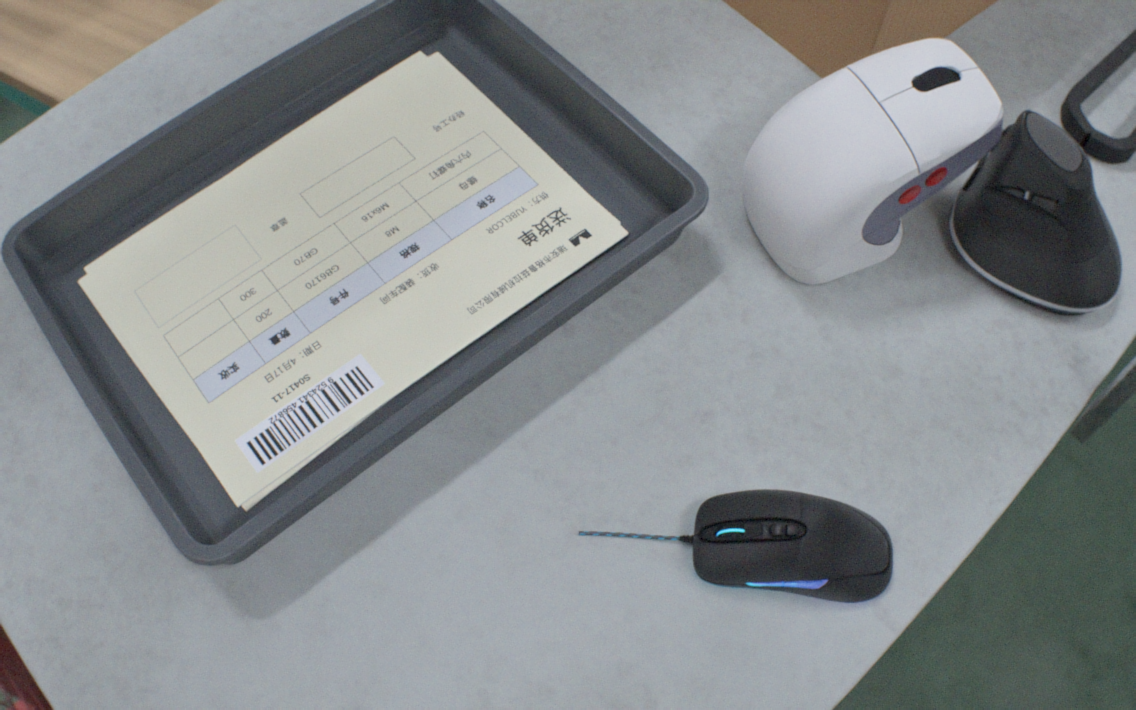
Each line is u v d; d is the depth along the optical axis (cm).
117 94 52.0
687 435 43.8
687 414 44.3
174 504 39.0
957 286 48.0
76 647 38.3
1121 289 48.5
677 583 40.8
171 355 44.0
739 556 39.6
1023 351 46.4
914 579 41.1
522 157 49.7
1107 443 146.9
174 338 44.4
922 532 42.1
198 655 38.5
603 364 45.3
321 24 54.6
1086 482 143.7
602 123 48.5
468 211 48.1
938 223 49.7
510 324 45.6
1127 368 43.2
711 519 40.8
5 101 172.0
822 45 52.3
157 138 46.2
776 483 42.9
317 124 50.4
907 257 48.6
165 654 38.4
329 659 38.8
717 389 44.9
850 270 47.5
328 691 38.2
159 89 52.2
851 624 40.1
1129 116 54.5
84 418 43.1
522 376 44.9
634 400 44.5
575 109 49.6
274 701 37.9
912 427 44.4
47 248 45.3
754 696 38.7
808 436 44.0
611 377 45.0
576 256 47.1
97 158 49.9
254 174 48.8
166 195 48.2
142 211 47.7
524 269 46.7
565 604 40.2
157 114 51.3
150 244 46.7
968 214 47.1
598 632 39.7
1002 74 55.2
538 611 40.1
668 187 47.2
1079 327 47.2
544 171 49.3
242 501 41.0
